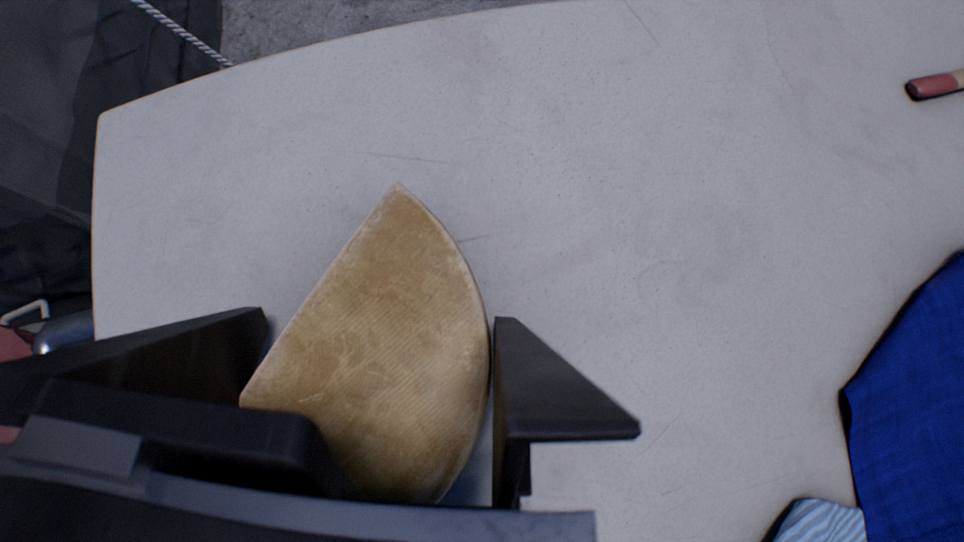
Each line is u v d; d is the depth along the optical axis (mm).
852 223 195
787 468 173
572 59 207
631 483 172
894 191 200
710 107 204
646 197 194
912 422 172
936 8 227
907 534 159
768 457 174
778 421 177
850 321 186
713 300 187
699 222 193
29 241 574
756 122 204
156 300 181
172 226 188
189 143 195
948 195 201
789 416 177
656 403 178
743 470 173
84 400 62
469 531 59
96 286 181
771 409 178
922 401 172
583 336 183
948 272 179
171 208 189
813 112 206
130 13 722
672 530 168
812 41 216
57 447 56
